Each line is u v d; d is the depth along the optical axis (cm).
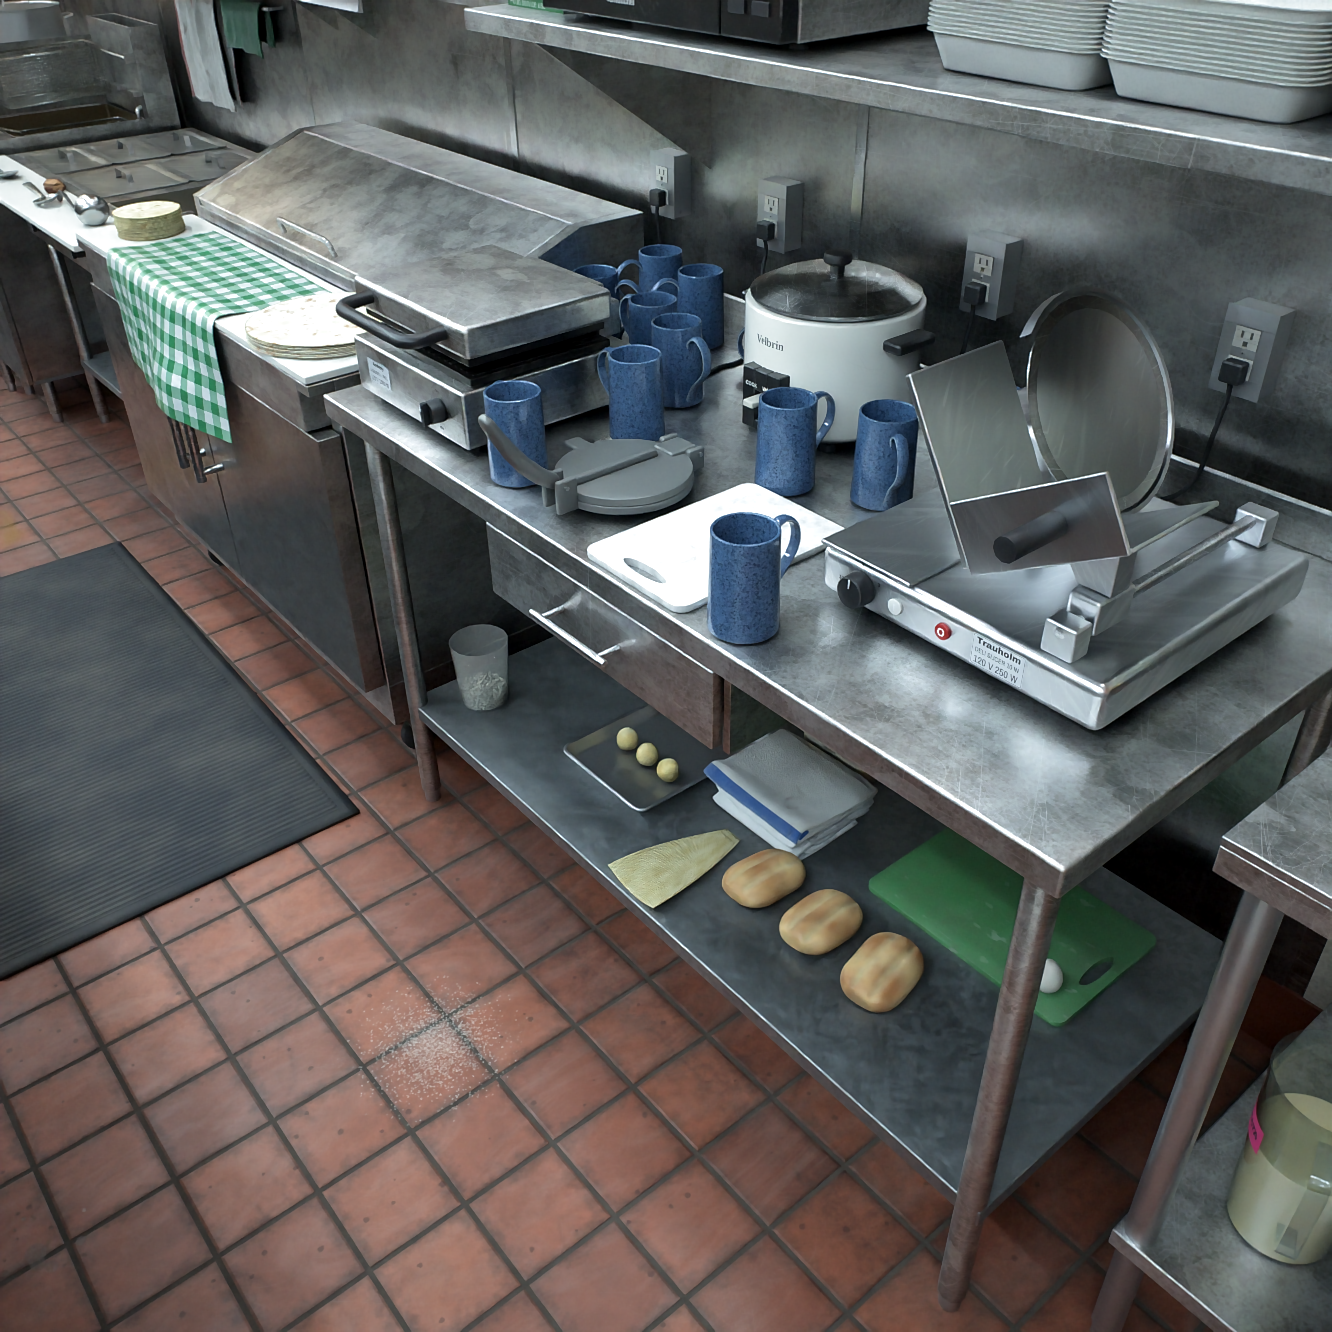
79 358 411.0
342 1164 189.0
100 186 340.6
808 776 213.6
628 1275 174.1
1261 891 113.4
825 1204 182.5
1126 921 192.8
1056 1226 179.2
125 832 250.4
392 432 194.6
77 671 298.0
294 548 249.1
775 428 168.8
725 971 187.1
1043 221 177.8
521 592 178.5
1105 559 123.9
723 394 205.3
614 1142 191.5
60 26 440.7
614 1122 194.4
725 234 231.0
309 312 229.9
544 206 244.1
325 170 286.1
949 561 142.8
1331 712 158.5
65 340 412.2
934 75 139.9
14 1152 191.5
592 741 232.2
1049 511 118.3
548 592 171.9
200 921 231.1
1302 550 159.9
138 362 282.1
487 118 277.5
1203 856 198.6
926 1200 182.8
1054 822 117.8
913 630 141.2
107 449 405.2
